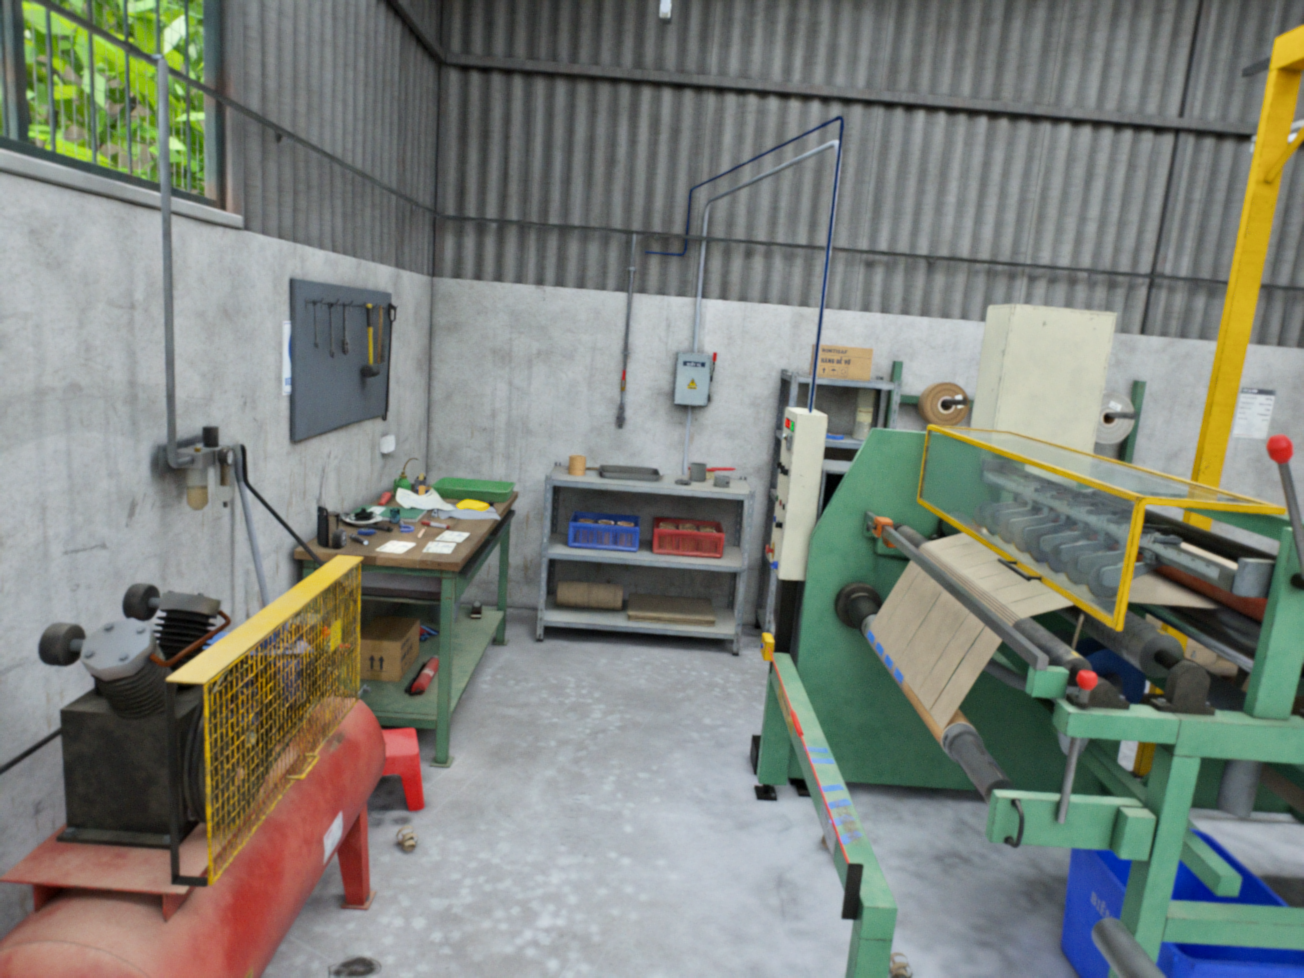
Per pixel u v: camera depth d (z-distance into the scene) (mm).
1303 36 2973
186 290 2274
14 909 1787
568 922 2466
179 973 1482
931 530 3094
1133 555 1702
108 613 2040
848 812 2121
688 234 4772
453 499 4139
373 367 3622
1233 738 1673
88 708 1599
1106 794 3295
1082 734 1669
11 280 1648
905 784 3280
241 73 2478
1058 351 3061
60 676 1882
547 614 4692
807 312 4830
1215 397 3314
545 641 4635
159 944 1489
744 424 4946
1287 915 1781
